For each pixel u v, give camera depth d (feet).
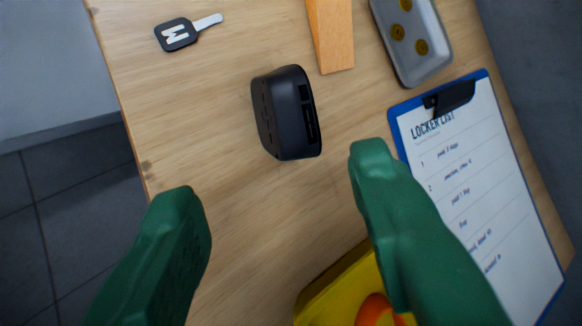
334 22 0.870
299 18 0.882
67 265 2.727
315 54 0.889
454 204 1.056
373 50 1.013
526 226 1.227
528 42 1.245
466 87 1.121
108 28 0.636
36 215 2.679
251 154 0.741
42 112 0.806
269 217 0.738
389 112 0.988
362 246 0.823
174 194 0.313
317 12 0.832
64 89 0.833
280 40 0.837
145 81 0.652
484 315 0.170
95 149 2.910
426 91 1.112
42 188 2.714
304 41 0.877
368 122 0.947
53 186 2.745
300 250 0.764
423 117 1.059
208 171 0.685
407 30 1.099
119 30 0.645
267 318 0.702
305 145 0.567
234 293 0.675
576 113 1.190
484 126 1.225
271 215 0.741
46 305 2.654
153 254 0.264
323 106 0.872
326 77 0.895
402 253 0.211
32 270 2.637
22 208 2.650
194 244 0.306
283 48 0.837
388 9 1.066
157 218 0.292
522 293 1.134
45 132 2.740
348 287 0.801
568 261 1.330
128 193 2.980
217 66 0.735
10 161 2.655
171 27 0.683
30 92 0.802
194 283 0.291
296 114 0.567
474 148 1.168
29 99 0.799
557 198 1.358
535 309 1.148
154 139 0.642
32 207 2.675
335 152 0.866
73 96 0.839
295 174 0.791
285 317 0.722
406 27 1.099
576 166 1.253
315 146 0.579
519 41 1.272
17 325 2.582
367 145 0.314
